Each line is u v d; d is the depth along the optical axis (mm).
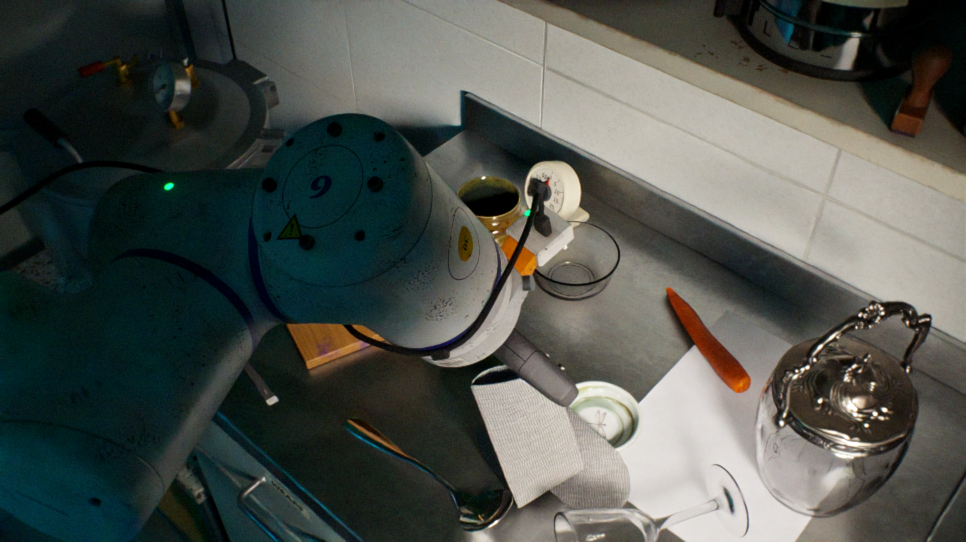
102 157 1240
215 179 575
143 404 474
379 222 471
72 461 442
